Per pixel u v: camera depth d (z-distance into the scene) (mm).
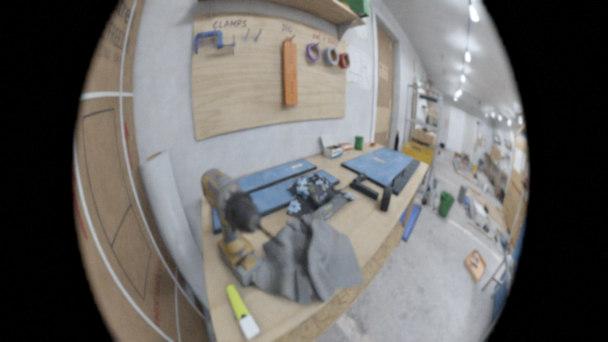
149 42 264
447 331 359
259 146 818
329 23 810
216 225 443
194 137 589
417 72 2226
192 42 430
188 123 551
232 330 206
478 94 1413
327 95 972
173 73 425
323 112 995
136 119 348
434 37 1120
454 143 4768
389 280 988
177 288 486
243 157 779
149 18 193
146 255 306
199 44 448
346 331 723
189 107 532
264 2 547
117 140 193
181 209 499
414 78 2135
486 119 2351
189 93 512
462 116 3943
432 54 1670
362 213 529
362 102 1247
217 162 698
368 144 1362
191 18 371
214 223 450
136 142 349
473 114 3179
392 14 1214
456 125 4438
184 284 594
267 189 645
